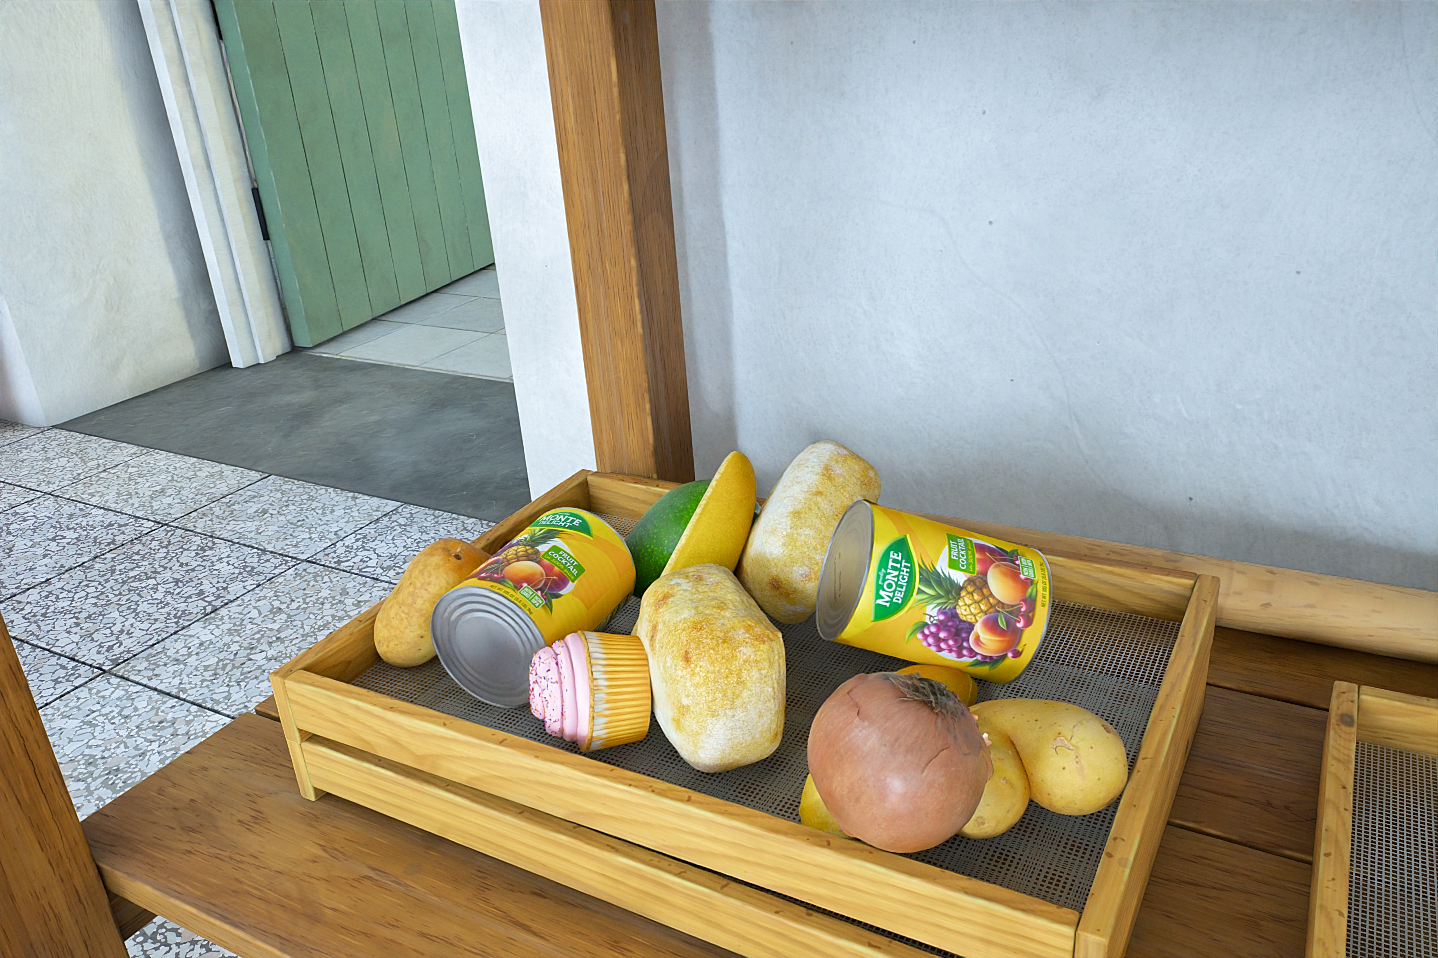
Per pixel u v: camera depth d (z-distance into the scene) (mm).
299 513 1464
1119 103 861
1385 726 628
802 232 1033
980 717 537
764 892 523
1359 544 899
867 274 1017
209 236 1953
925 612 577
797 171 1012
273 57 1968
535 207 1171
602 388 1059
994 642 587
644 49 952
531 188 1164
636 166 968
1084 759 499
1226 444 920
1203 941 538
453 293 2448
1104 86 862
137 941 815
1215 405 912
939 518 853
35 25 1720
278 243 2044
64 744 1038
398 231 2321
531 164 1152
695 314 1125
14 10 1693
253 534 1416
